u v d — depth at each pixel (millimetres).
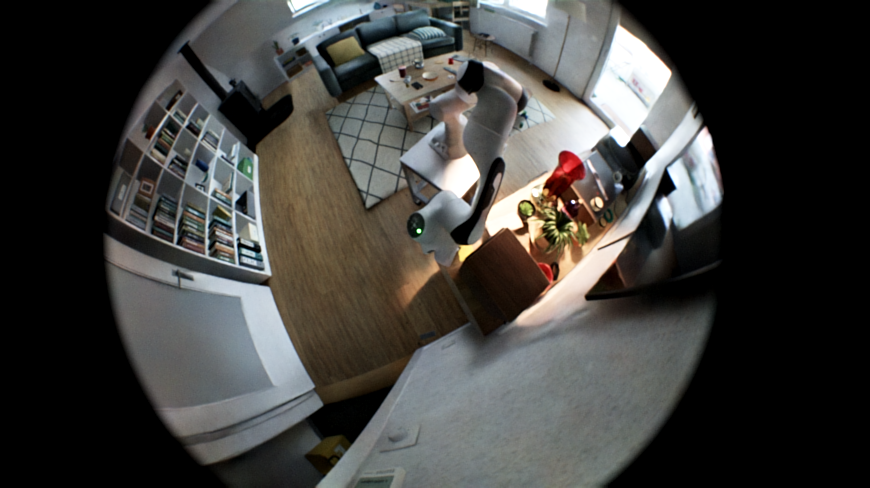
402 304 1448
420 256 1523
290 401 1004
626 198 777
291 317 1528
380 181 1729
